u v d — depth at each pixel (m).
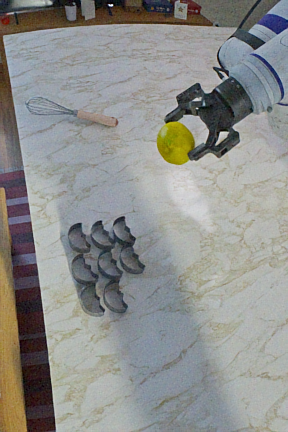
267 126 0.944
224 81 0.491
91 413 0.591
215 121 0.502
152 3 2.251
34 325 1.608
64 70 1.257
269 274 0.664
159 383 0.596
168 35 1.360
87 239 0.828
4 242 1.374
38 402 1.384
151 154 0.949
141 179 0.904
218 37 1.332
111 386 0.617
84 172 0.949
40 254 0.826
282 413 0.497
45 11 2.462
